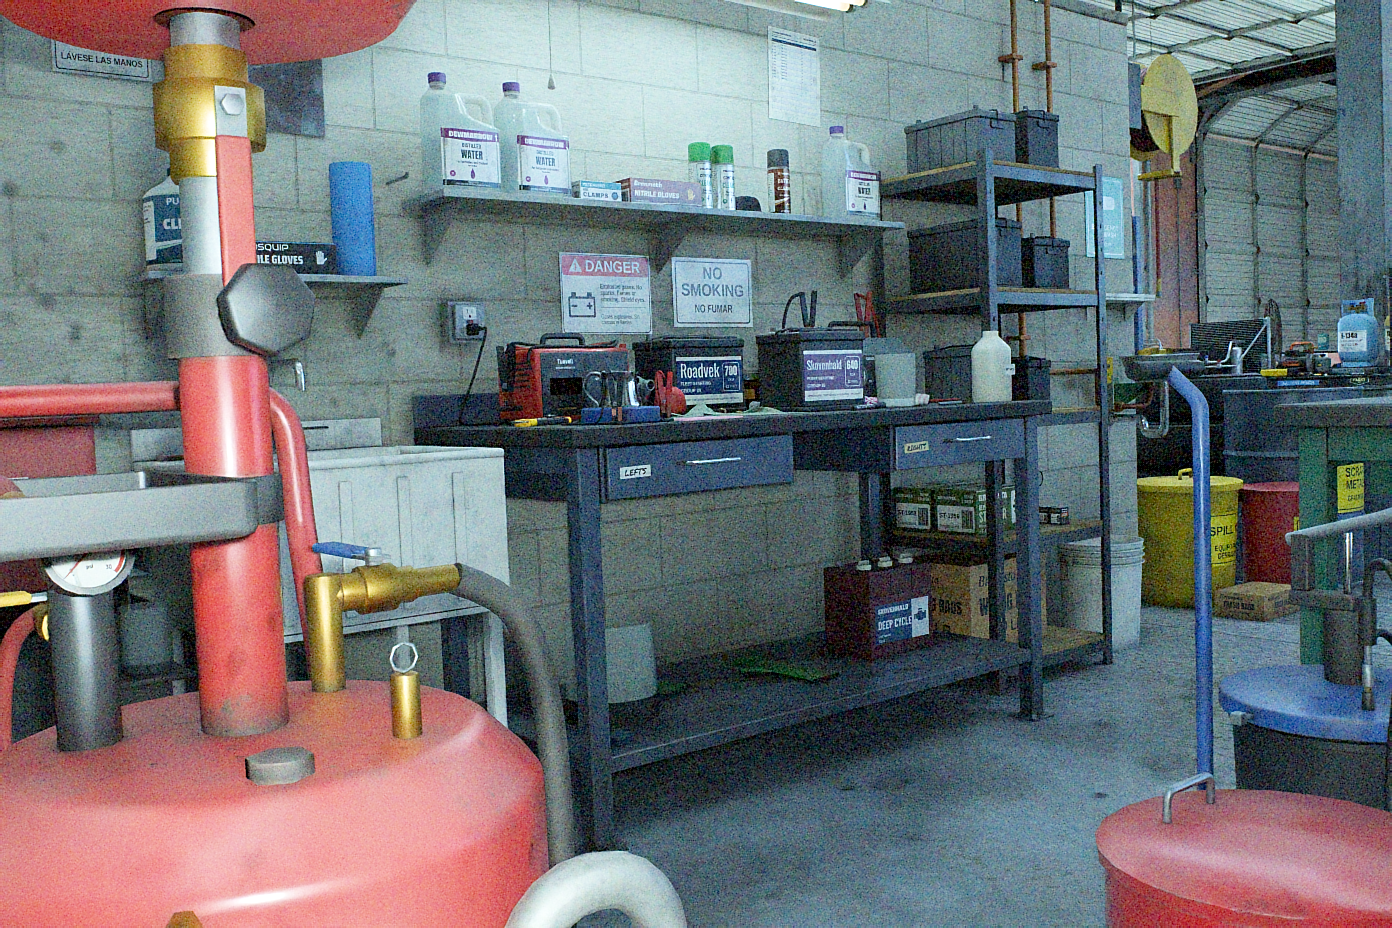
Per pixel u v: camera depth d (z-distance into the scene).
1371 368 7.802
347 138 3.015
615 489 2.652
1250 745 1.718
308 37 0.836
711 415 3.134
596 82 3.454
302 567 1.060
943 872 2.483
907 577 3.581
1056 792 2.932
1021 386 4.136
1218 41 11.626
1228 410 5.677
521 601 1.006
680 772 3.208
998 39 4.519
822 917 2.296
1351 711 1.616
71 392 0.980
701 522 3.716
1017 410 3.442
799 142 3.926
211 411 0.773
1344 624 1.707
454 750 0.762
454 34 3.184
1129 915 1.280
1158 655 4.303
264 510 0.786
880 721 3.614
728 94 3.745
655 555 3.613
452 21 3.180
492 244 3.266
